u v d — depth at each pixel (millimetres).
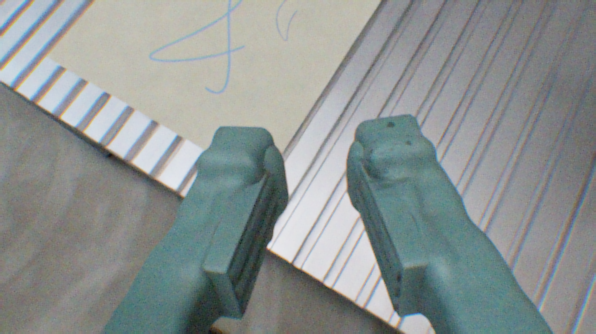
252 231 83
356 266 348
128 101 405
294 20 428
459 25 420
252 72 410
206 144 388
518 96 392
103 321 1006
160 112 400
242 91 404
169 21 434
